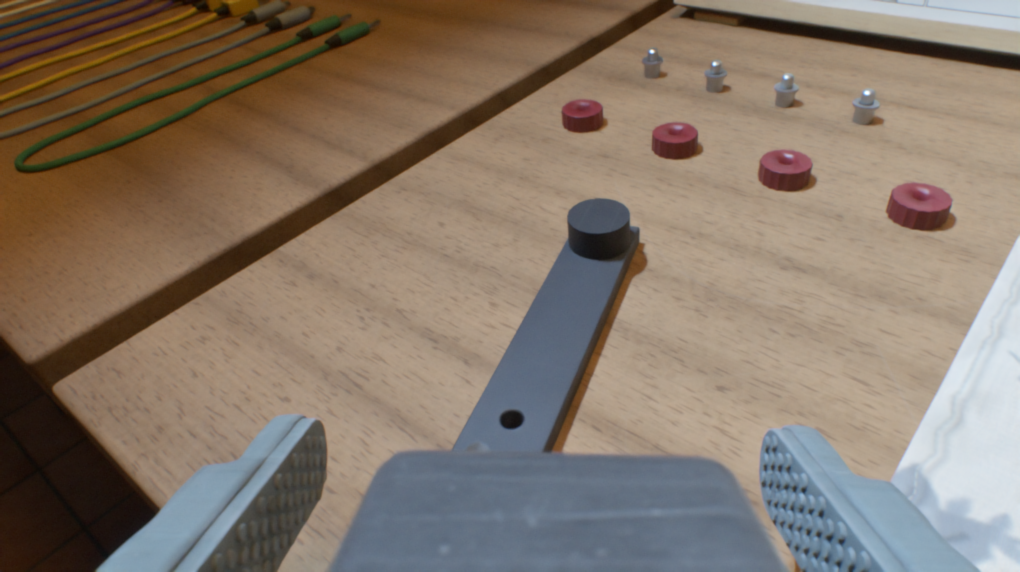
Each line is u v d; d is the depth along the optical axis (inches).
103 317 10.72
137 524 47.02
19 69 19.71
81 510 48.33
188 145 15.16
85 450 52.58
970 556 6.54
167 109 16.84
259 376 9.35
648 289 10.01
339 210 13.56
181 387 9.32
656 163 12.74
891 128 12.94
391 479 2.16
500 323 9.73
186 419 8.86
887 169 11.88
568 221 10.12
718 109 14.18
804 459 5.29
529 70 16.70
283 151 14.51
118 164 14.75
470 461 2.27
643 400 8.41
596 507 2.00
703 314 9.49
